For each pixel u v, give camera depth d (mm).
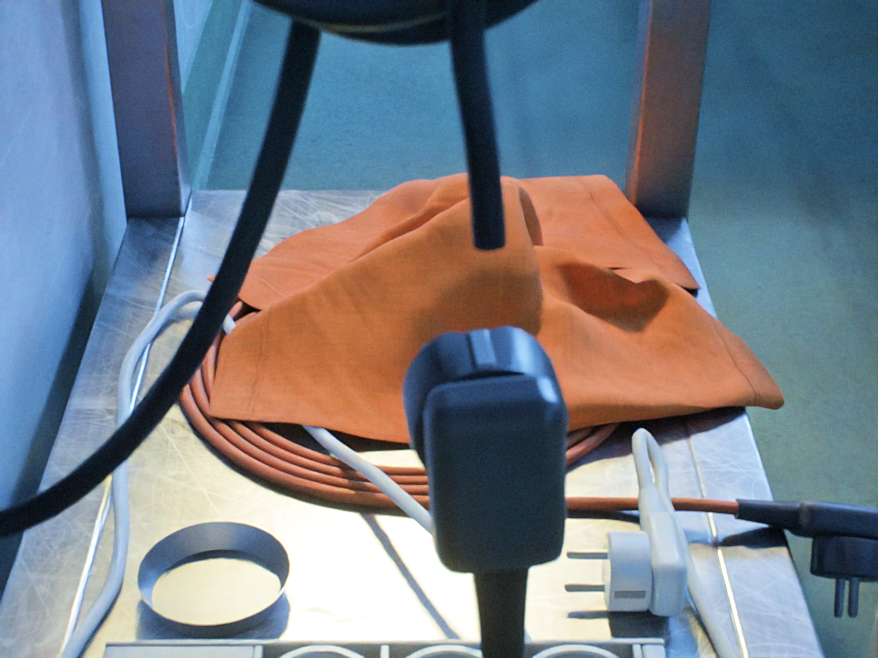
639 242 984
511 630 349
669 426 819
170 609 696
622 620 693
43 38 870
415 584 713
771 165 1470
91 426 818
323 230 990
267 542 723
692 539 741
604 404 800
